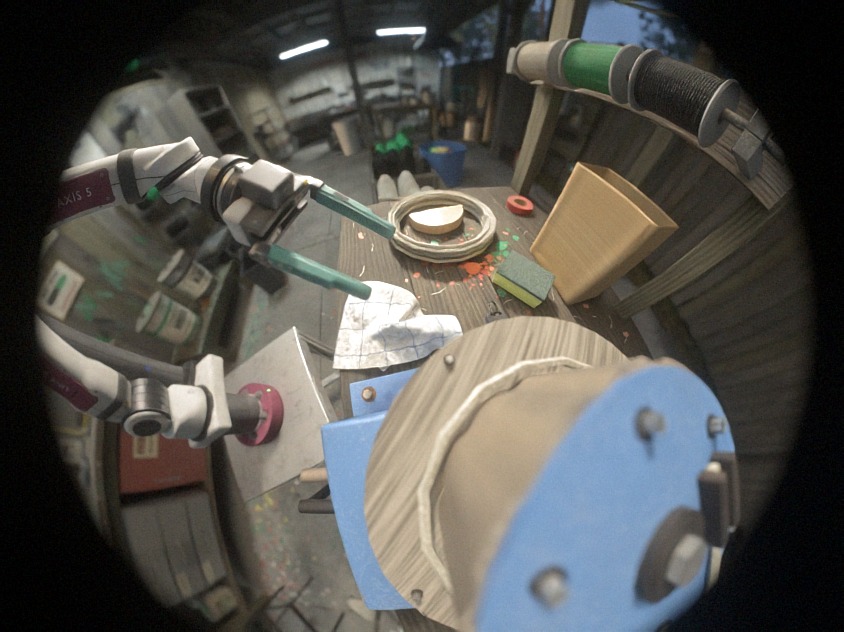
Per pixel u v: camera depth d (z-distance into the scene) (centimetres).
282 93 282.8
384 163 124.5
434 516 9.4
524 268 28.6
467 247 31.3
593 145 136.2
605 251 19.3
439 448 10.4
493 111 251.3
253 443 29.9
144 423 9.3
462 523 5.0
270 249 11.7
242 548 45.6
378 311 28.1
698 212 64.1
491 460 6.7
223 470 70.1
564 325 15.5
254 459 31.5
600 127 115.8
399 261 35.7
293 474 30.8
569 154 161.1
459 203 43.0
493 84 203.2
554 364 12.6
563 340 14.8
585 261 23.1
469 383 13.7
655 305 114.2
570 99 113.6
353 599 39.4
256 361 43.9
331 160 290.9
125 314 44.4
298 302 128.6
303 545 55.2
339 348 27.4
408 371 25.3
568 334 15.1
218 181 8.2
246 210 10.1
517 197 43.5
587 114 111.3
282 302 129.7
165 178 6.0
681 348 92.8
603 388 5.2
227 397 26.5
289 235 172.4
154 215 62.1
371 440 13.6
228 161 8.2
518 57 14.9
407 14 141.1
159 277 66.6
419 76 352.4
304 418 37.1
